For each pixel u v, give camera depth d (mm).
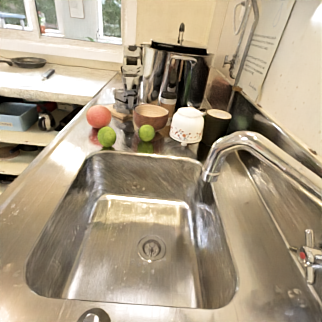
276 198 432
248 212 442
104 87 1081
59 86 995
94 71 1348
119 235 555
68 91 947
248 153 581
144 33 1311
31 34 1376
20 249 316
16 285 274
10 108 1200
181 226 604
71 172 484
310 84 383
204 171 235
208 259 455
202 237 517
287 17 470
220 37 1022
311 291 314
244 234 391
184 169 616
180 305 430
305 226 345
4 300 258
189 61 751
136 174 630
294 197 379
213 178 234
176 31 1302
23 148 1405
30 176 454
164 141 665
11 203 387
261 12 602
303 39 414
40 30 1389
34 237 335
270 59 527
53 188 434
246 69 668
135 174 630
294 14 450
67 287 430
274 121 478
